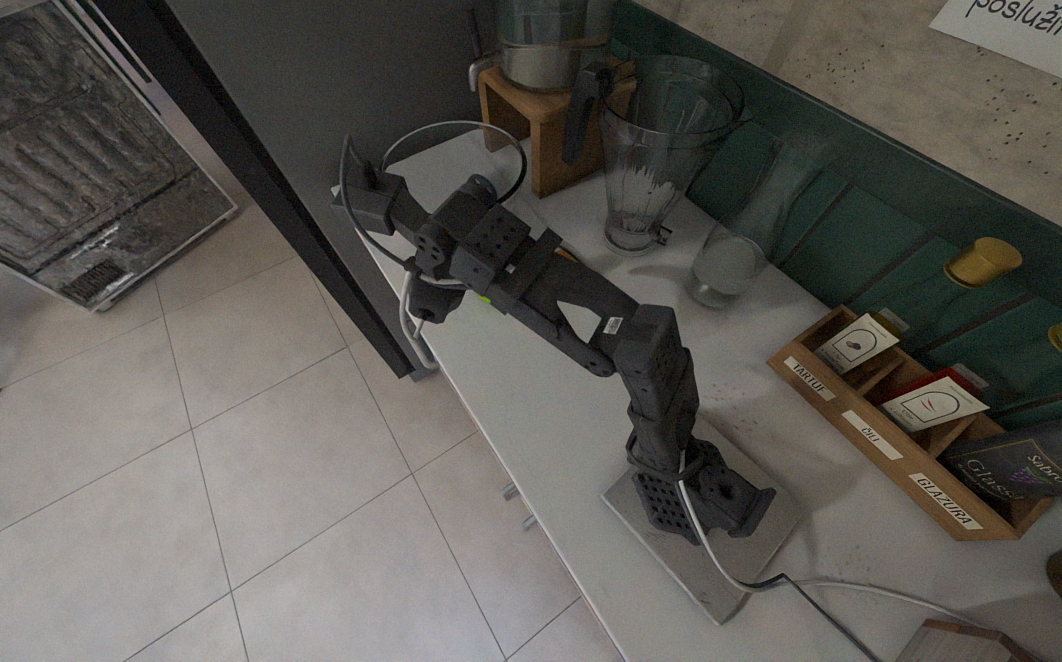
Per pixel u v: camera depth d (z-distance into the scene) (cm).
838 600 37.5
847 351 42.2
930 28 34.2
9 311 166.7
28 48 118.3
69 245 146.1
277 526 123.4
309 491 128.4
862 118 41.4
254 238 185.2
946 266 32.5
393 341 119.4
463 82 71.8
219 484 130.1
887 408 41.5
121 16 43.9
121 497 128.7
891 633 36.2
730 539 39.0
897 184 41.0
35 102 124.8
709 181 61.2
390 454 133.9
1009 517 36.8
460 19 63.9
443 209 23.7
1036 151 32.8
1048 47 29.5
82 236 147.9
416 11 59.6
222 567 118.1
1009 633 36.1
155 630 110.7
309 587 115.2
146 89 252.0
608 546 40.1
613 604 37.7
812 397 46.4
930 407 37.7
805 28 41.5
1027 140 32.9
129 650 108.6
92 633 110.7
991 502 38.3
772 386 48.5
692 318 53.6
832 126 43.2
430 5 60.0
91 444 137.5
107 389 147.9
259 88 55.5
